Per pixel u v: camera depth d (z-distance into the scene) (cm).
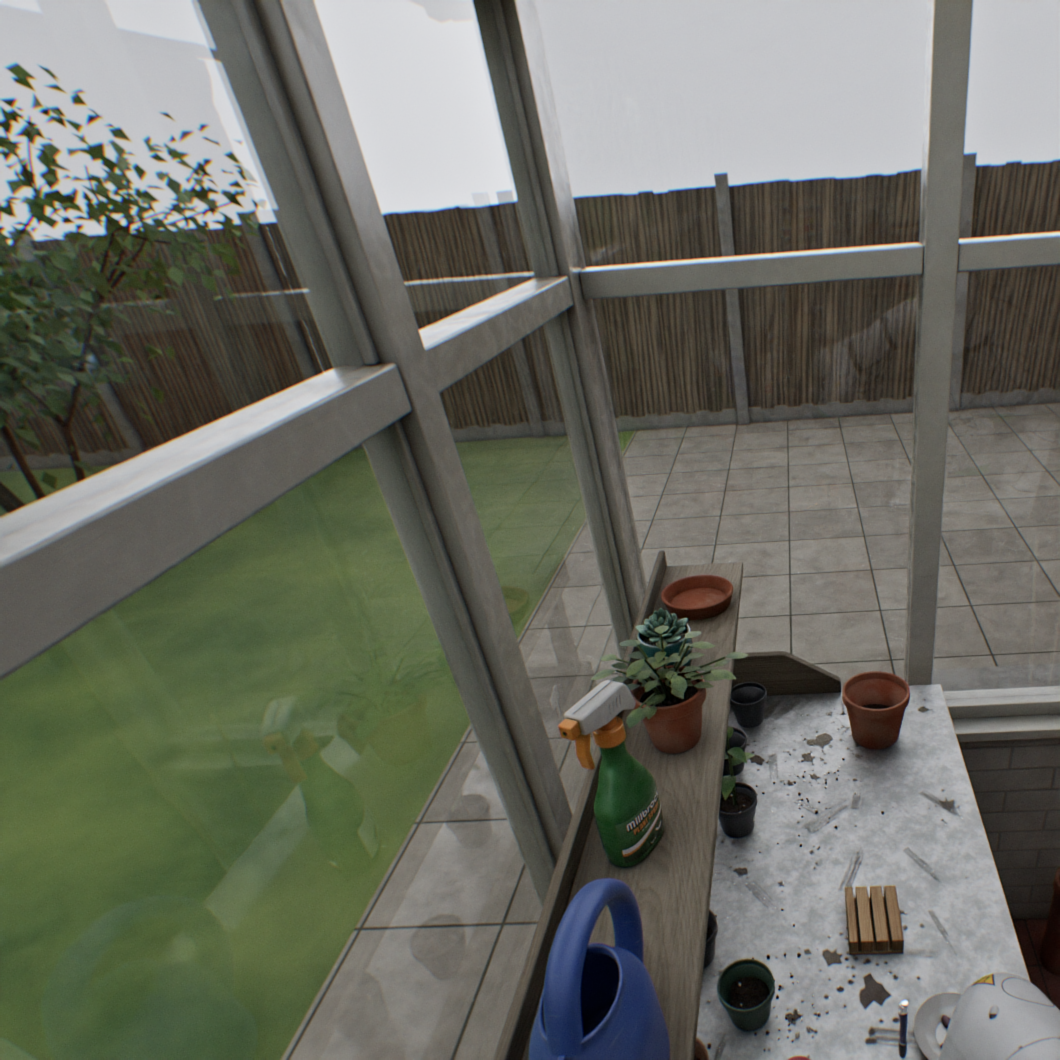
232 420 52.5
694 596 135.9
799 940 112.7
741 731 144.4
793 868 124.4
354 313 63.6
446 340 76.6
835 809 135.0
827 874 122.8
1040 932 212.2
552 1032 53.6
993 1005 59.6
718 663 100.1
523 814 99.4
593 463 136.6
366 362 65.9
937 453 140.8
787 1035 100.5
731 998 101.3
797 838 129.8
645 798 82.4
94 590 37.4
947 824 130.1
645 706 94.8
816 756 147.5
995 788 187.1
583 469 138.4
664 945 75.6
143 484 41.3
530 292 104.2
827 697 163.5
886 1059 96.9
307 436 54.1
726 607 132.2
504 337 92.1
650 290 125.8
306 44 55.8
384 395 64.5
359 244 61.6
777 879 122.7
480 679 85.4
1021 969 106.2
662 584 142.5
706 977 108.6
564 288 117.6
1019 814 192.2
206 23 53.8
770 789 140.5
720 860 126.9
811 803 136.7
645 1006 59.9
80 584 36.7
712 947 108.4
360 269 62.7
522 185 113.2
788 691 164.6
